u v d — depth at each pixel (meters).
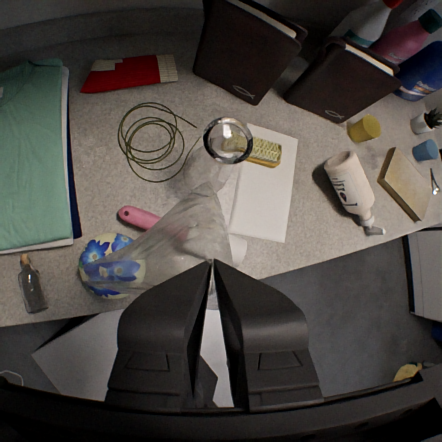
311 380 0.058
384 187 0.598
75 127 0.414
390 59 0.510
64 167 0.380
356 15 0.406
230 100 0.503
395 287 1.733
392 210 0.604
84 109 0.420
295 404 0.053
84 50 0.424
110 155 0.430
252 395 0.055
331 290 1.562
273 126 0.524
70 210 0.390
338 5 0.464
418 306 1.651
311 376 0.059
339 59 0.371
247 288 0.094
